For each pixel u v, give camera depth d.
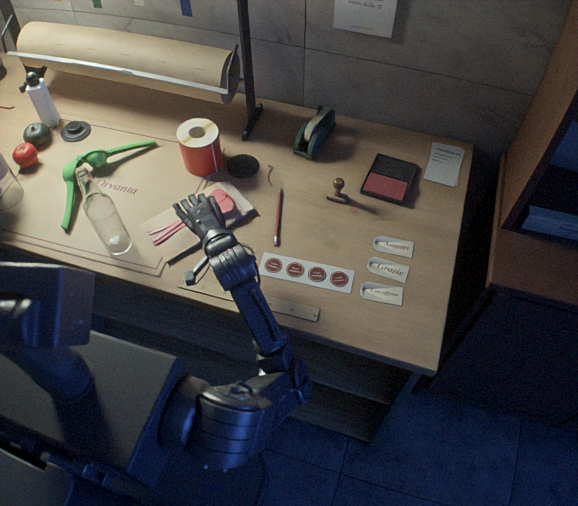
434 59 1.154
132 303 1.486
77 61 1.206
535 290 1.060
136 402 0.657
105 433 0.634
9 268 0.523
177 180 1.234
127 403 0.656
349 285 1.064
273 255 1.107
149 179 1.234
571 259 1.105
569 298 1.049
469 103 1.221
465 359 1.426
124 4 1.290
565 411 1.525
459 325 1.320
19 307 0.500
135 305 1.482
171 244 1.112
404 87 1.243
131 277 1.075
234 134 1.327
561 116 0.873
